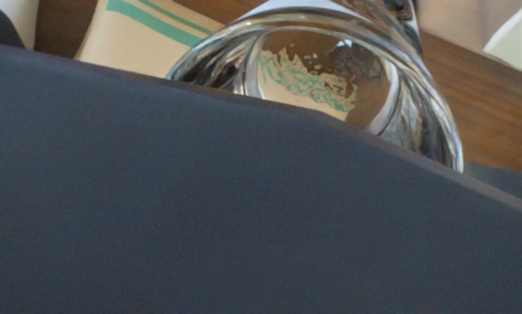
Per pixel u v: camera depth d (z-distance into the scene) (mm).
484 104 594
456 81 580
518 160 634
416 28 490
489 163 641
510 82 575
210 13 559
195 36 543
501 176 113
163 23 536
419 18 521
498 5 470
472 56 561
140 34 521
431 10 515
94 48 499
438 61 568
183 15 548
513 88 579
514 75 570
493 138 619
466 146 629
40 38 595
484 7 487
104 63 493
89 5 566
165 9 542
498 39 462
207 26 552
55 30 587
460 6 510
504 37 460
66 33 588
